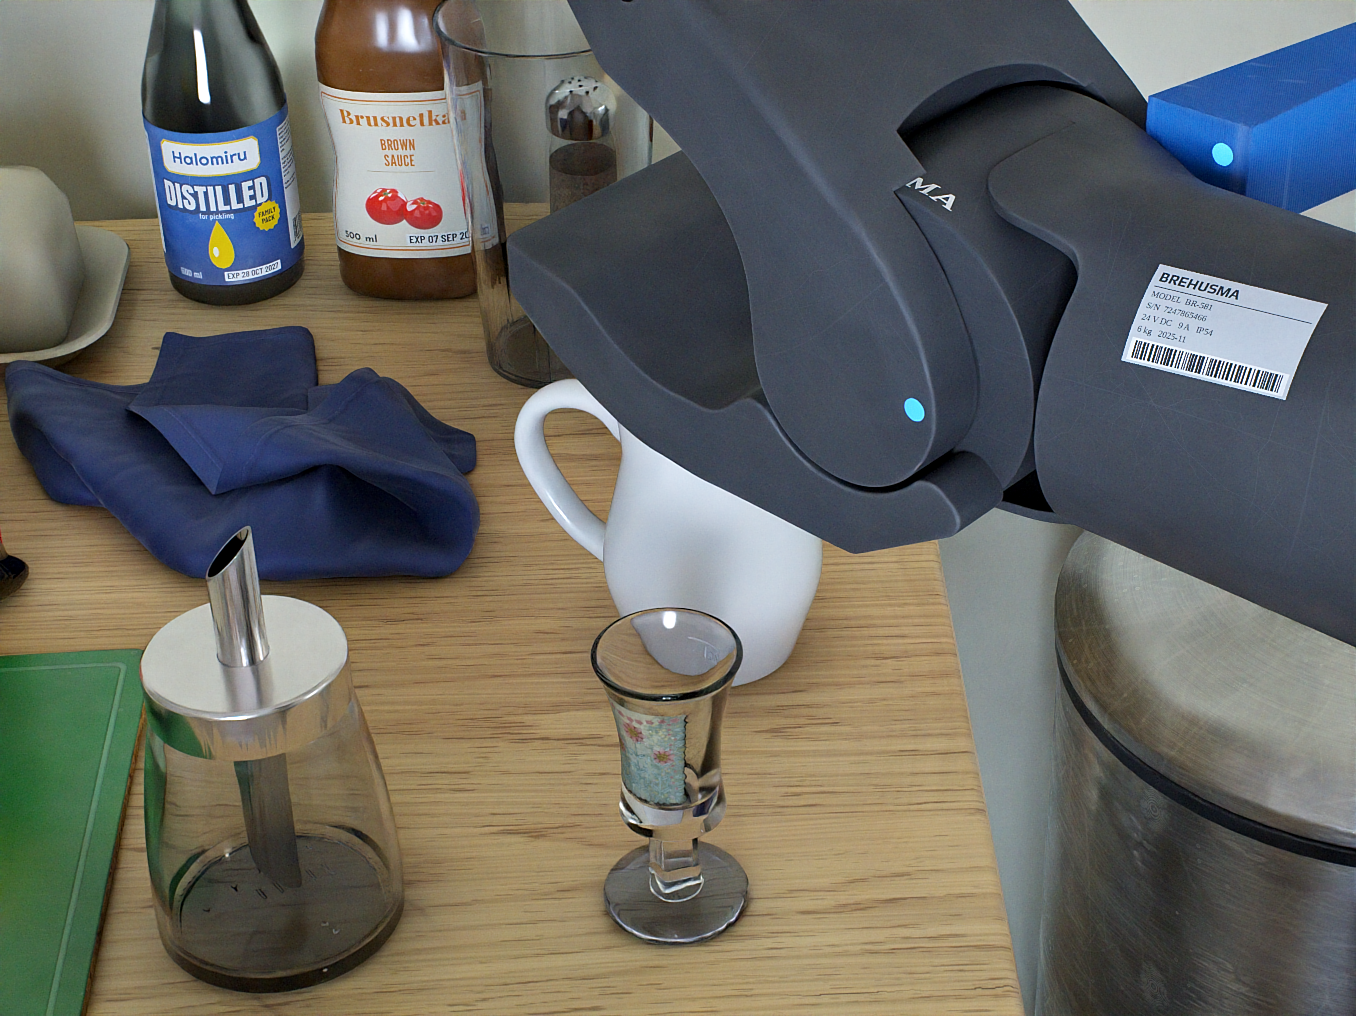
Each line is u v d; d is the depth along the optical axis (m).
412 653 0.888
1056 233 0.435
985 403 0.449
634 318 0.504
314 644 0.726
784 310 0.456
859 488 0.464
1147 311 0.422
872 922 0.767
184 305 1.106
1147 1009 1.131
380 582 0.925
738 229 0.455
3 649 0.897
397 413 0.965
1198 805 1.049
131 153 1.195
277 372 1.035
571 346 0.512
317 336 1.079
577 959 0.757
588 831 0.806
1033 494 0.474
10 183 1.071
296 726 0.708
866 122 0.446
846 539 0.471
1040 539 1.325
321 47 1.047
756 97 0.439
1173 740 1.055
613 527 0.849
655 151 1.200
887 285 0.435
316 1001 0.746
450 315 1.092
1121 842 1.104
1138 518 0.432
